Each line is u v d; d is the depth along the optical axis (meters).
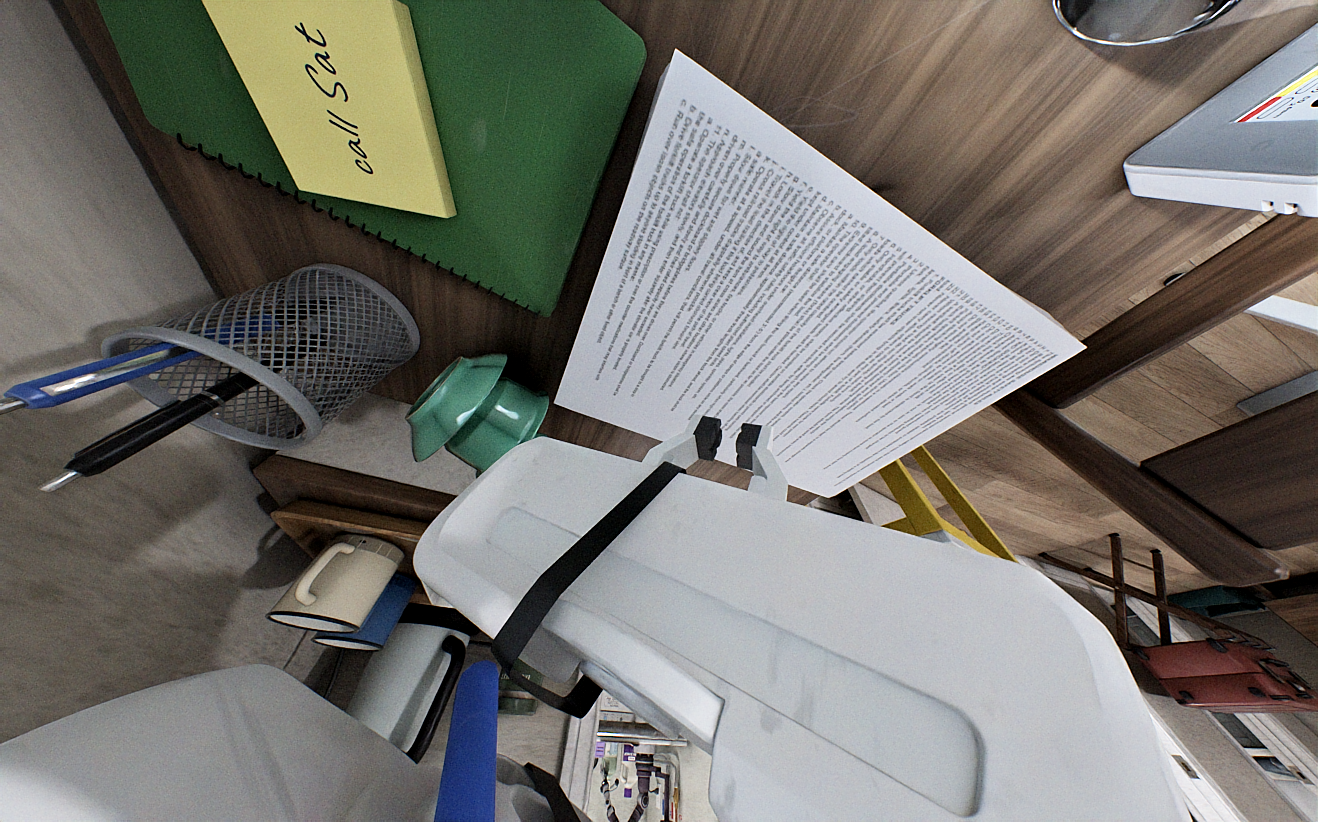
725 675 0.072
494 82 0.136
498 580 0.091
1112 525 1.802
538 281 0.195
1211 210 0.166
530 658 0.092
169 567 0.273
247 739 0.052
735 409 0.236
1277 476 0.214
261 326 0.156
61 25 0.146
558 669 0.101
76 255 0.172
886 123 0.148
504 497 0.129
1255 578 0.211
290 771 0.052
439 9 0.123
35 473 0.185
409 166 0.149
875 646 0.069
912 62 0.135
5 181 0.146
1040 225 0.174
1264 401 1.123
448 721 0.632
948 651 0.066
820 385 0.217
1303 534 0.203
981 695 0.060
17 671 0.206
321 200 0.170
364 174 0.152
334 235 0.193
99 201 0.173
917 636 0.069
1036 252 0.183
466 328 0.234
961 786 0.054
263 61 0.127
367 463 0.339
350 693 0.607
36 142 0.150
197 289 0.227
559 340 0.238
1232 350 1.026
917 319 0.181
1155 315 0.272
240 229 0.193
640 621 0.084
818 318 0.183
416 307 0.224
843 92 0.142
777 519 0.097
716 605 0.084
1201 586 2.338
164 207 0.197
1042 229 0.175
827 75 0.139
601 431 0.307
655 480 0.117
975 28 0.128
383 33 0.120
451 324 0.232
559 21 0.124
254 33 0.122
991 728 0.057
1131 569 2.189
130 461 0.224
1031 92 0.139
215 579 0.320
